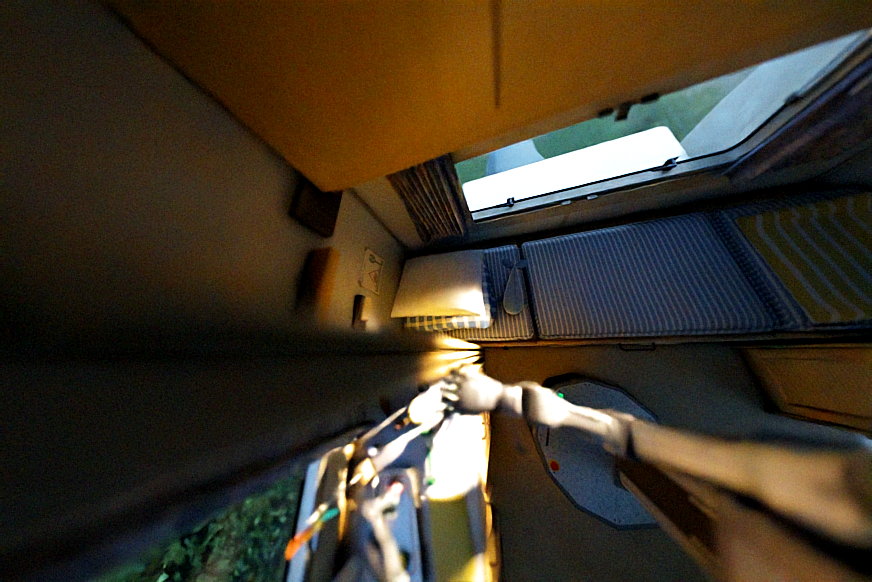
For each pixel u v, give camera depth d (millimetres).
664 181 786
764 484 249
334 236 727
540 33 320
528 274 1007
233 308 74
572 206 916
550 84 383
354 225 845
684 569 798
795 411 770
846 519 191
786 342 911
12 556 182
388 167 555
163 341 133
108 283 50
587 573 882
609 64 356
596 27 314
